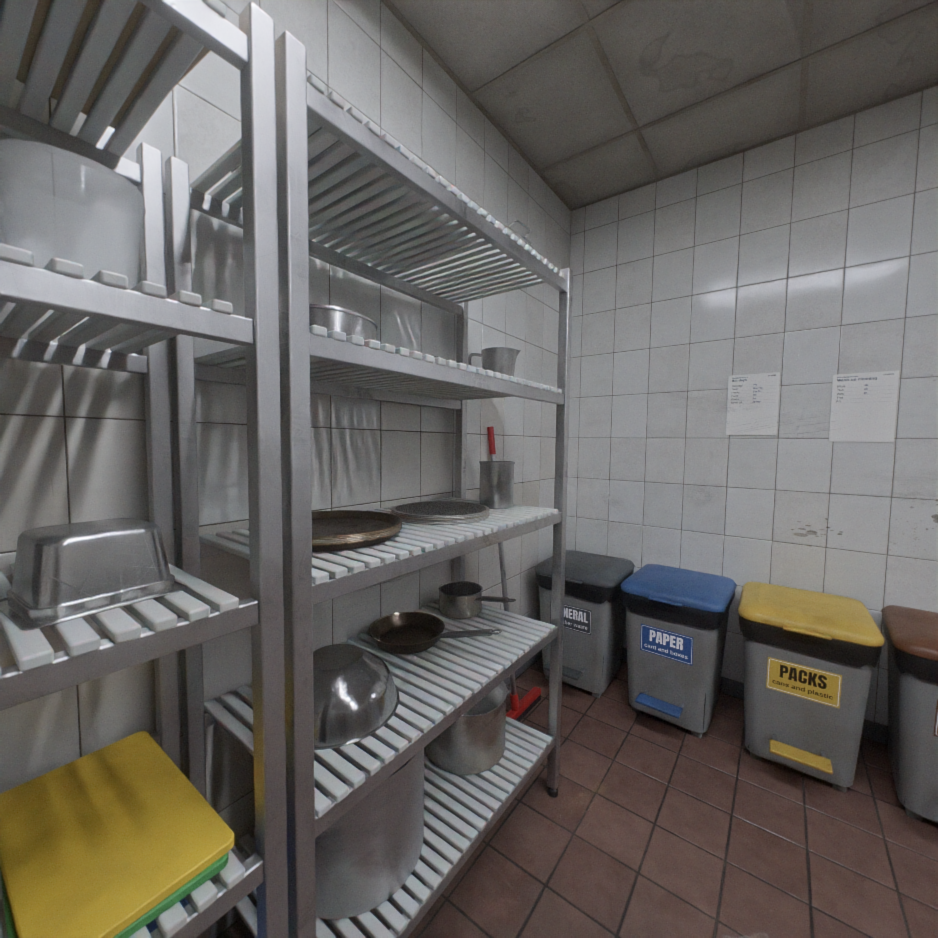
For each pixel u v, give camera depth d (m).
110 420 0.866
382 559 0.818
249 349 0.606
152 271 0.861
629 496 2.437
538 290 2.297
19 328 0.654
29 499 0.778
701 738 1.851
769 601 1.737
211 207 0.948
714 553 2.188
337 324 0.819
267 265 0.601
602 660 2.097
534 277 1.387
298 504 0.657
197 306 0.537
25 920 0.523
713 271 2.137
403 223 1.059
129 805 0.689
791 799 1.537
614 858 1.311
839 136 1.831
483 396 1.531
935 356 1.687
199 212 0.977
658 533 2.350
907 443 1.745
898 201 1.732
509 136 1.957
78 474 0.831
